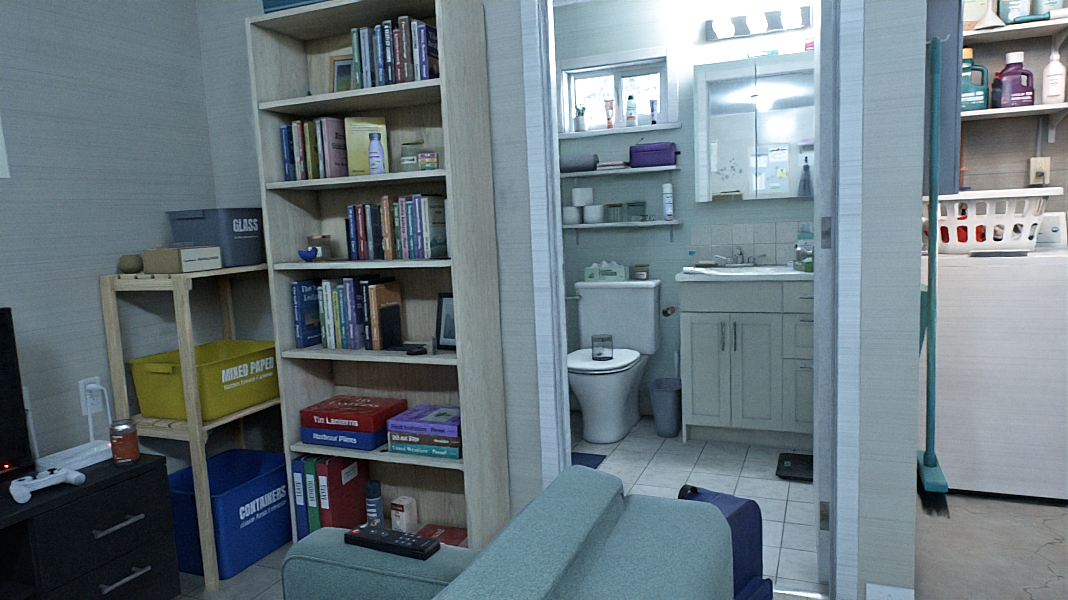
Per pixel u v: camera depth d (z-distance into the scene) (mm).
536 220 2180
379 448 2269
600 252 3949
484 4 2167
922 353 2653
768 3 3447
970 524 2453
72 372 2189
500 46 2165
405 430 2190
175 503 2323
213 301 2690
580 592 678
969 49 2986
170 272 2168
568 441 2306
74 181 2192
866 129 1805
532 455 2308
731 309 3254
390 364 2447
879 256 1832
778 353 3198
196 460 2183
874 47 1774
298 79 2375
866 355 1875
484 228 2161
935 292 1947
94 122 2251
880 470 1899
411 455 2186
